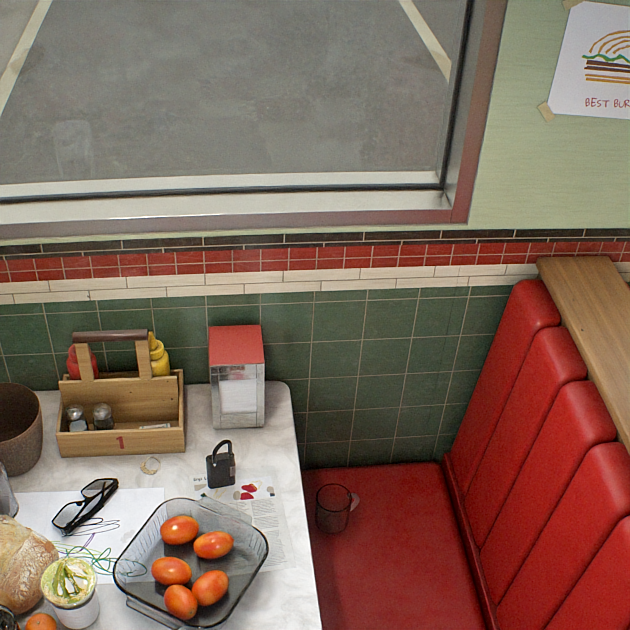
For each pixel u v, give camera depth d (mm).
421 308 1704
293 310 1667
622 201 1578
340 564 1785
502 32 1314
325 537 1837
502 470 1673
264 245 1550
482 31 1315
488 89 1389
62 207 1499
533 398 1544
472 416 1852
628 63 1370
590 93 1404
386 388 1853
